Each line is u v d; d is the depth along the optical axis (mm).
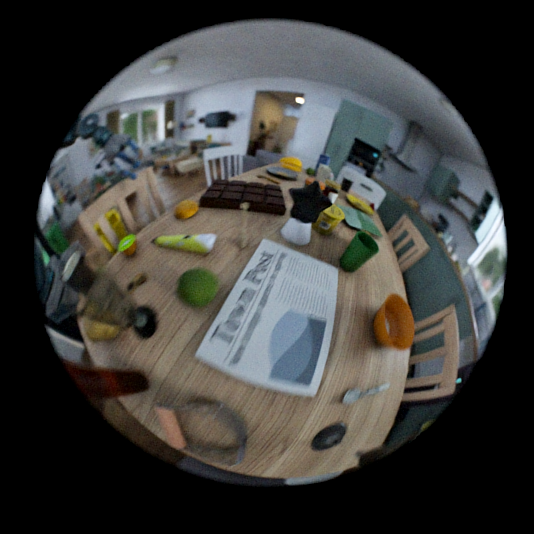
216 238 307
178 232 296
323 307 233
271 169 729
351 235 433
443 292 595
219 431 62
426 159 1045
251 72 1041
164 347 137
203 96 1823
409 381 153
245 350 165
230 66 715
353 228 472
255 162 1098
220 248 290
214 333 172
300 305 229
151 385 82
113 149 109
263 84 1438
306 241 343
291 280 261
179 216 317
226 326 183
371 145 1423
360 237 294
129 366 83
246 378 136
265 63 682
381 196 1075
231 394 118
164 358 125
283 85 1378
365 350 183
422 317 789
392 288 305
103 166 1145
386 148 1474
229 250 291
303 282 262
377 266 355
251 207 392
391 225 2174
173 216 332
